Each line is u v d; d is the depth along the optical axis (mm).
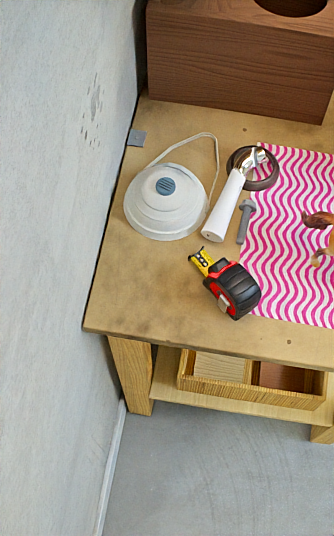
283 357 842
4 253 498
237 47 859
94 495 1303
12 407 588
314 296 874
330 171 952
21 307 570
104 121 793
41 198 576
